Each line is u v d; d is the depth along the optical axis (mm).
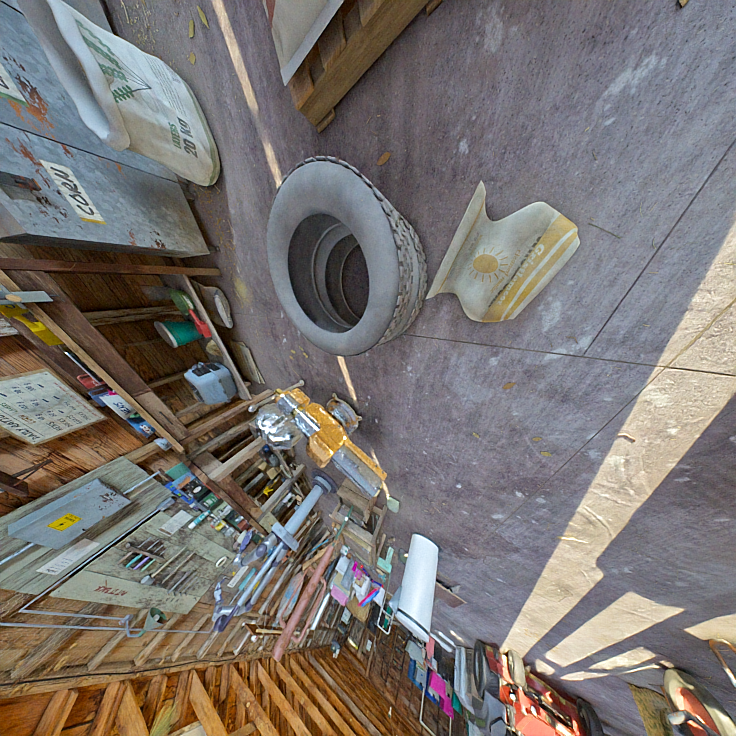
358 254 808
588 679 1942
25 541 1141
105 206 835
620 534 900
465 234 561
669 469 672
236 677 2920
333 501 3118
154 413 1188
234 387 1756
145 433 1231
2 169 645
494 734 2512
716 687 1121
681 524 747
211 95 761
